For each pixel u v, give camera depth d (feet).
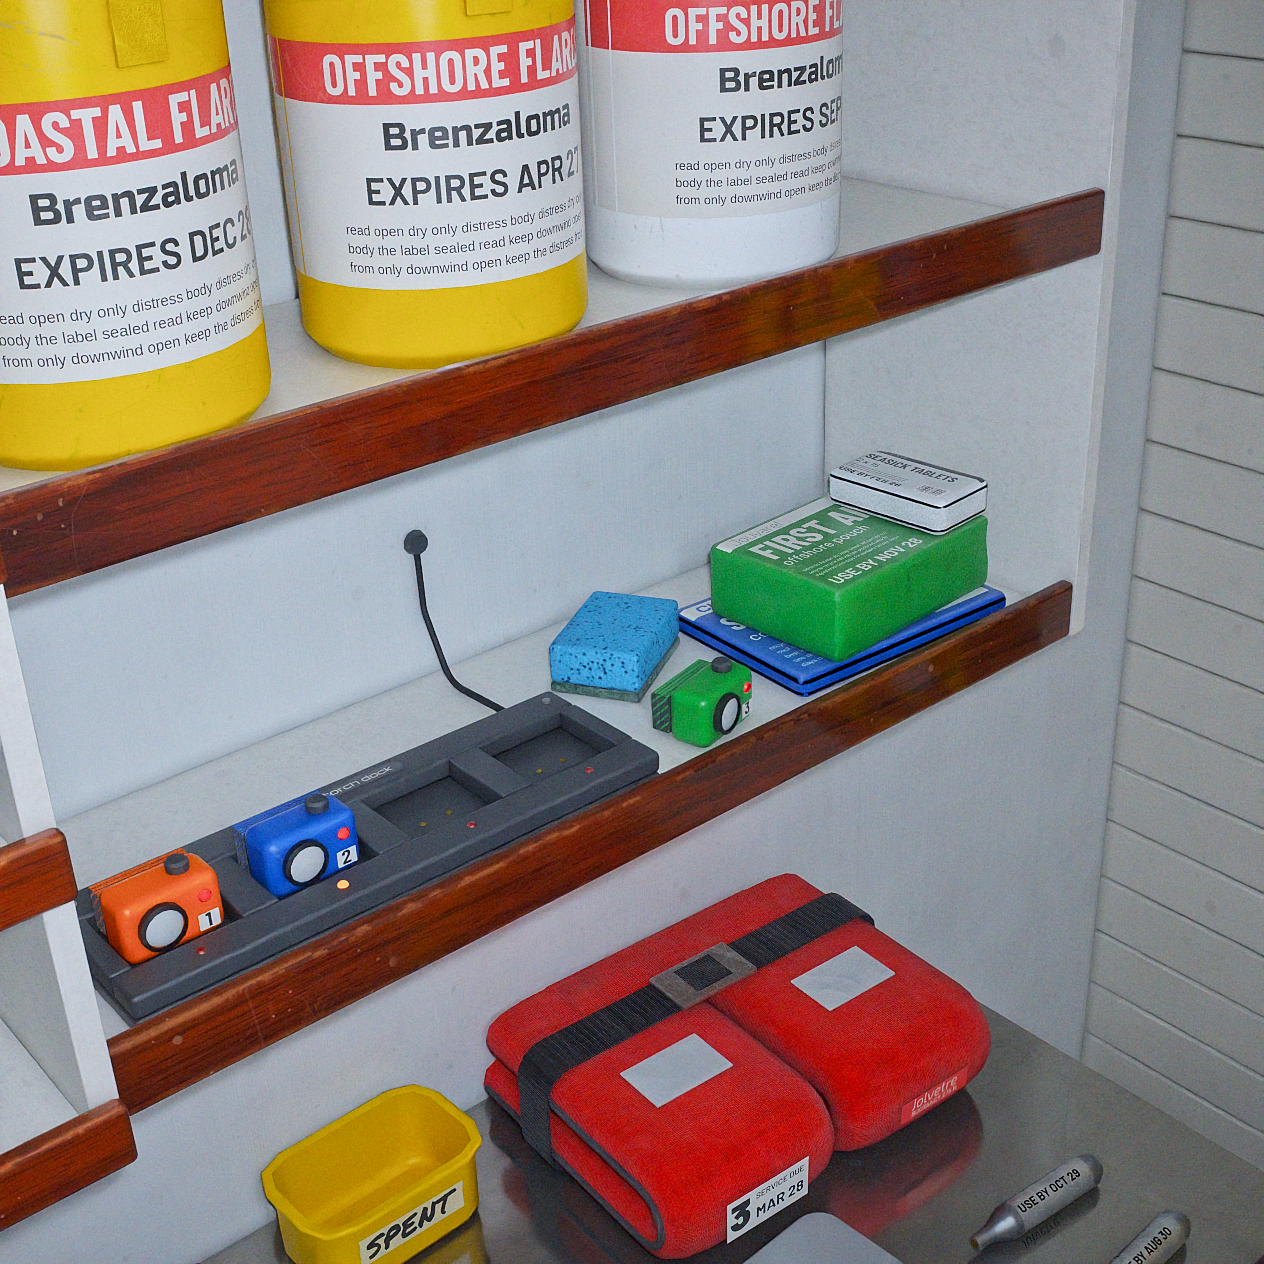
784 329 3.102
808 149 3.214
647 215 3.237
